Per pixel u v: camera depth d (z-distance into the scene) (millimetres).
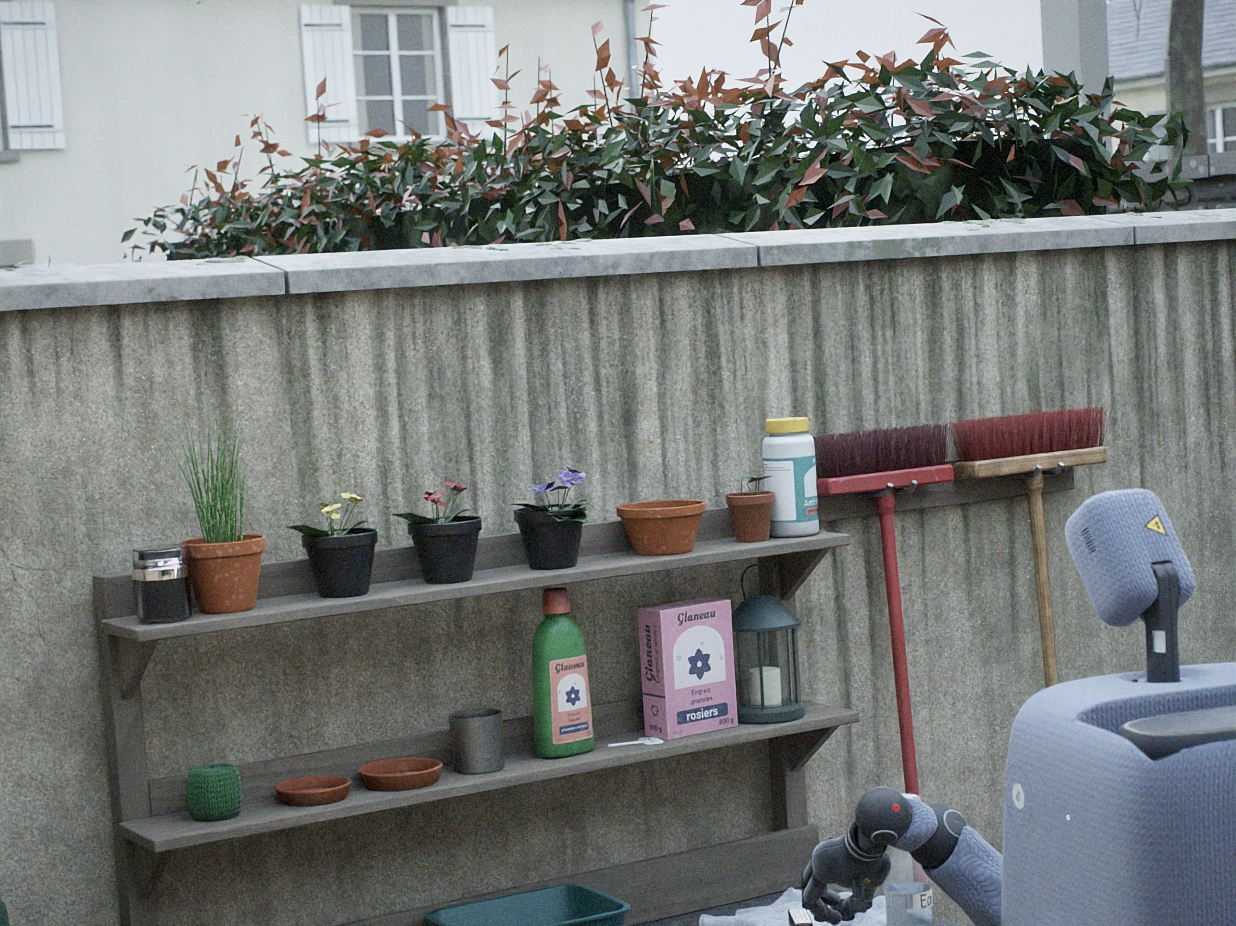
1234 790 2446
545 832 3721
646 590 3803
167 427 3366
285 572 3401
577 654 3549
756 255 3854
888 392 4047
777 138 4798
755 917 3663
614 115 5553
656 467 3804
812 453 3752
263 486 3447
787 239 3937
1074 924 2585
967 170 4685
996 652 4198
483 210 6175
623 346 3763
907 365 4067
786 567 3844
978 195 4703
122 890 3313
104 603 3262
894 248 4003
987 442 4079
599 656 3761
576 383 3719
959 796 4165
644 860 3733
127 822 3280
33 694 3278
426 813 3609
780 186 5024
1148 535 2750
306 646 3492
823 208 4904
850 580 4020
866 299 4015
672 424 3817
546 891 3592
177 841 3173
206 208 8030
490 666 3658
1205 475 4453
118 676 3275
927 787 4126
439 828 3621
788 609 3749
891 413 4053
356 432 3522
